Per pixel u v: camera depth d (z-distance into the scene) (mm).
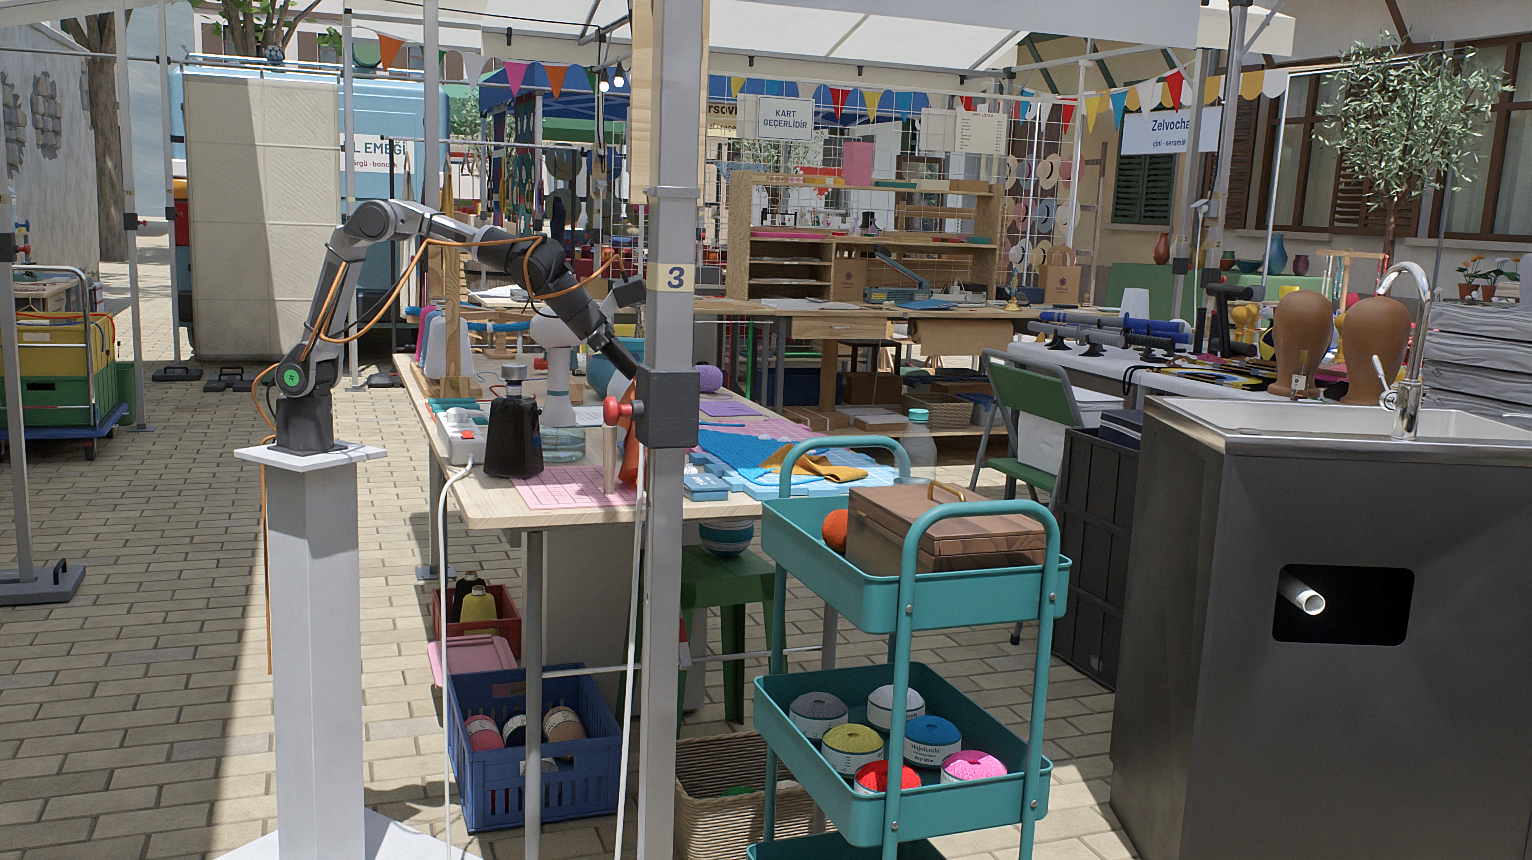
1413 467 1997
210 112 7223
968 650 3383
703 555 2625
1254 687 2065
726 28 6883
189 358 8247
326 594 1951
